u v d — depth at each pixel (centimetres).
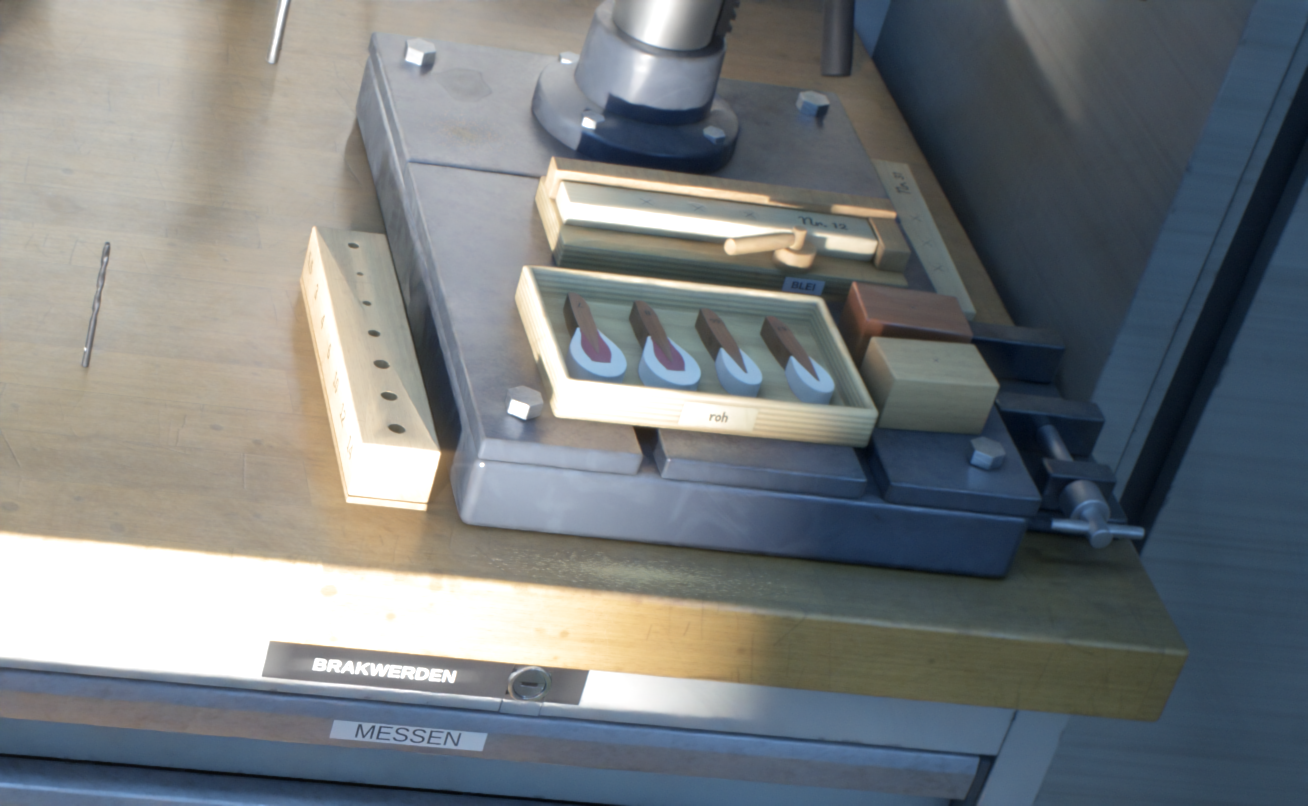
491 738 164.8
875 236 175.1
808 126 191.0
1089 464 168.4
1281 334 185.8
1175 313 183.3
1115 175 185.9
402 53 188.0
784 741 167.5
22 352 163.9
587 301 167.4
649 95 180.9
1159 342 184.5
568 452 156.6
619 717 164.9
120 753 165.9
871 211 176.3
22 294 168.5
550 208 173.1
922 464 161.9
